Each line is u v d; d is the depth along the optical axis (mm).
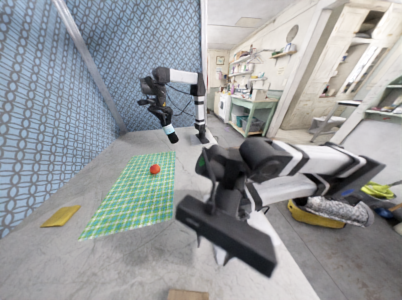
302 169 203
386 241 874
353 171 209
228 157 178
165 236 322
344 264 766
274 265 94
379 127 1057
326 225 907
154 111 546
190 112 1070
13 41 397
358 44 2216
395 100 944
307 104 2622
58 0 549
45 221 358
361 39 1994
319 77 2278
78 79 636
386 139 1027
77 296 232
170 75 501
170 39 744
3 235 326
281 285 241
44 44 491
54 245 307
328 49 1992
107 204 409
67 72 577
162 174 542
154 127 1079
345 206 817
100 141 739
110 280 250
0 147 340
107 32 667
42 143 441
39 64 464
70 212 372
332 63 2153
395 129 977
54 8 553
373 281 699
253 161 175
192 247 299
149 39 722
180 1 658
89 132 663
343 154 203
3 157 344
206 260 277
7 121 360
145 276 255
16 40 405
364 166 198
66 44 591
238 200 197
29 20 449
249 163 186
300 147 202
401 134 952
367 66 2327
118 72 784
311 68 2192
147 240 314
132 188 471
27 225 352
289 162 174
